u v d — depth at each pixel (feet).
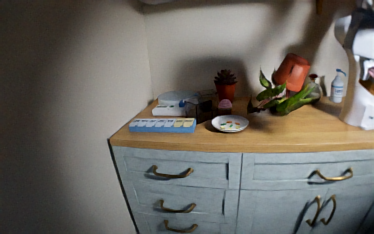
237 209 2.227
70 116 1.767
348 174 1.667
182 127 2.199
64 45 1.654
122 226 2.549
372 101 1.657
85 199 1.892
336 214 1.867
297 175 1.831
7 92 1.113
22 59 1.225
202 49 3.259
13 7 1.070
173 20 3.202
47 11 1.403
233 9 2.900
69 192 1.681
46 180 1.431
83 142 1.939
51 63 1.519
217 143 1.915
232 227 2.276
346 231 1.914
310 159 1.710
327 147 1.622
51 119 1.536
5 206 1.007
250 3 2.796
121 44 2.655
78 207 1.773
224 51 3.178
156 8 3.194
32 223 1.208
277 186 1.906
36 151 1.361
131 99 2.969
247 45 3.046
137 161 2.285
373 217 1.708
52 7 1.450
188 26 3.178
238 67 3.210
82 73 1.927
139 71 3.218
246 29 2.960
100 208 2.124
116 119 2.570
